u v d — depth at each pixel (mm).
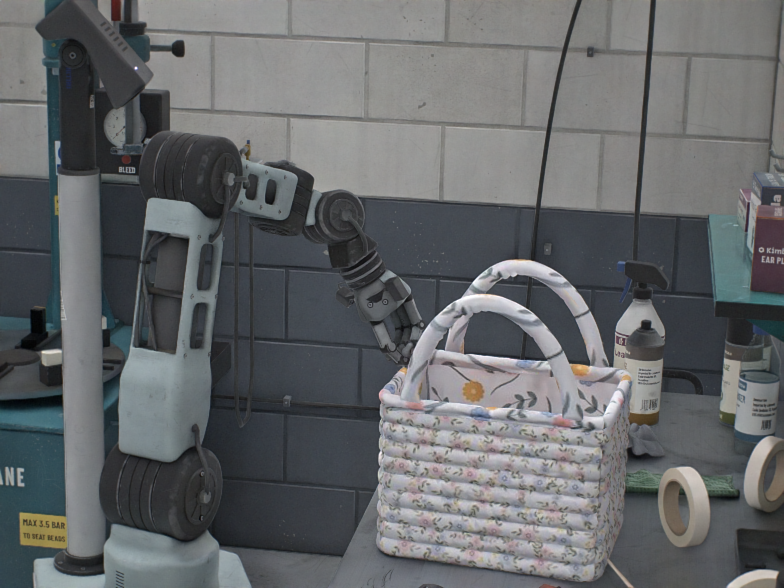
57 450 3555
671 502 2389
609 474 2224
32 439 3559
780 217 2148
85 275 2107
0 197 4400
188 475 1996
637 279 2928
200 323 4396
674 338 4194
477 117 4138
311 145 4225
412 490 2260
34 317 3967
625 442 2358
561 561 2227
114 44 2025
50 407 3667
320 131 4212
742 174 4064
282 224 2179
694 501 2297
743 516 2472
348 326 4330
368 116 4183
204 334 2028
